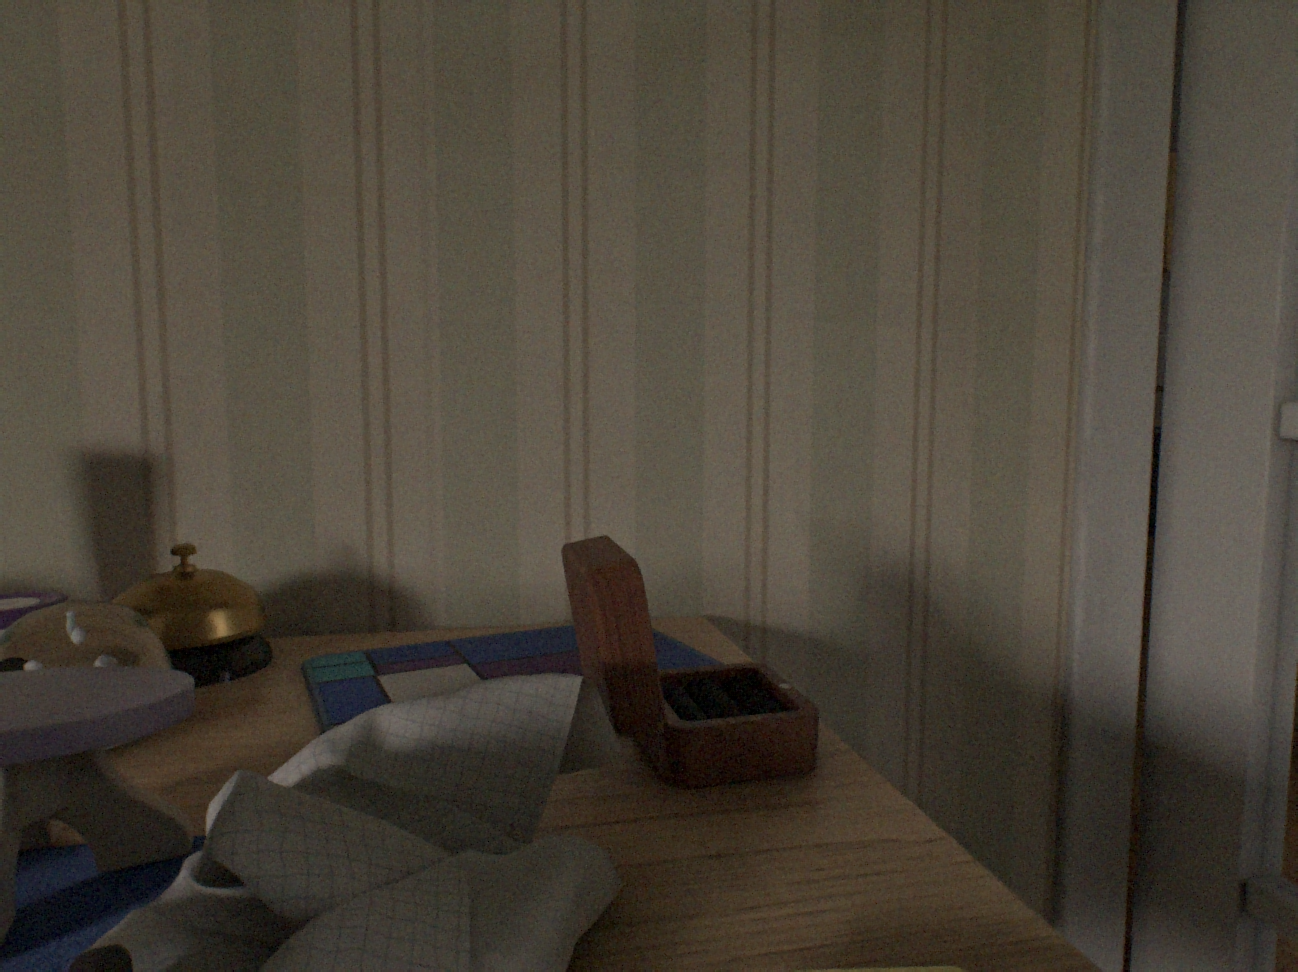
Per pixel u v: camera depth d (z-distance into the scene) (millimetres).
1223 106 610
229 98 516
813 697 635
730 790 314
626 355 582
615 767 335
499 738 248
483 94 546
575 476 582
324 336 540
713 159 582
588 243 569
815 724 328
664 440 593
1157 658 679
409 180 542
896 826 287
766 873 258
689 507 601
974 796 673
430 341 554
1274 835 613
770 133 589
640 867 261
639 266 578
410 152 540
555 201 562
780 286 600
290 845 181
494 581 577
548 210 562
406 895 185
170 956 169
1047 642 674
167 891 207
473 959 179
